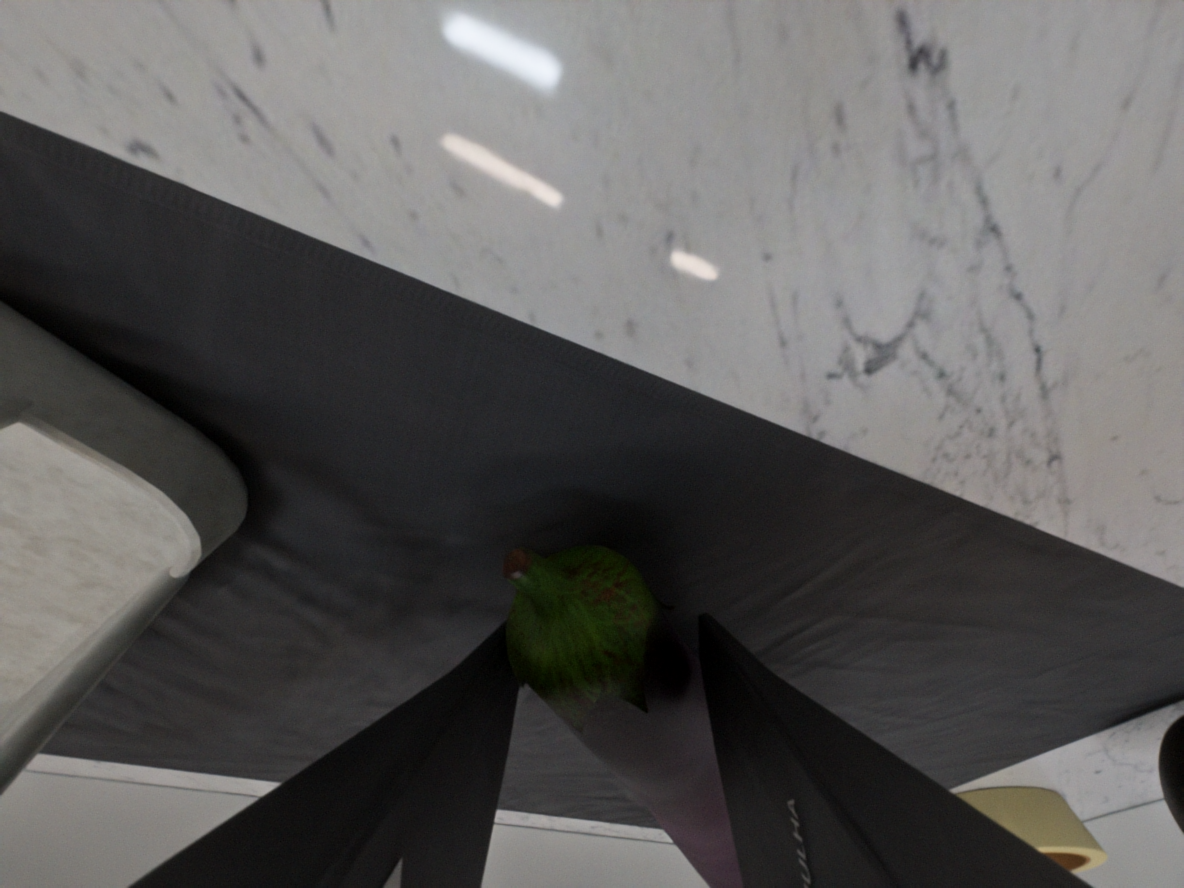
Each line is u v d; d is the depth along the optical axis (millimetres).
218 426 85
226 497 84
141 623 77
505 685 80
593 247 67
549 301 72
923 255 68
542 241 66
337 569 112
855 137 59
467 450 89
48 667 132
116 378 76
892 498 97
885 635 131
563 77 55
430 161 60
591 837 262
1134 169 61
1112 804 231
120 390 75
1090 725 169
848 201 63
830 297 71
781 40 53
